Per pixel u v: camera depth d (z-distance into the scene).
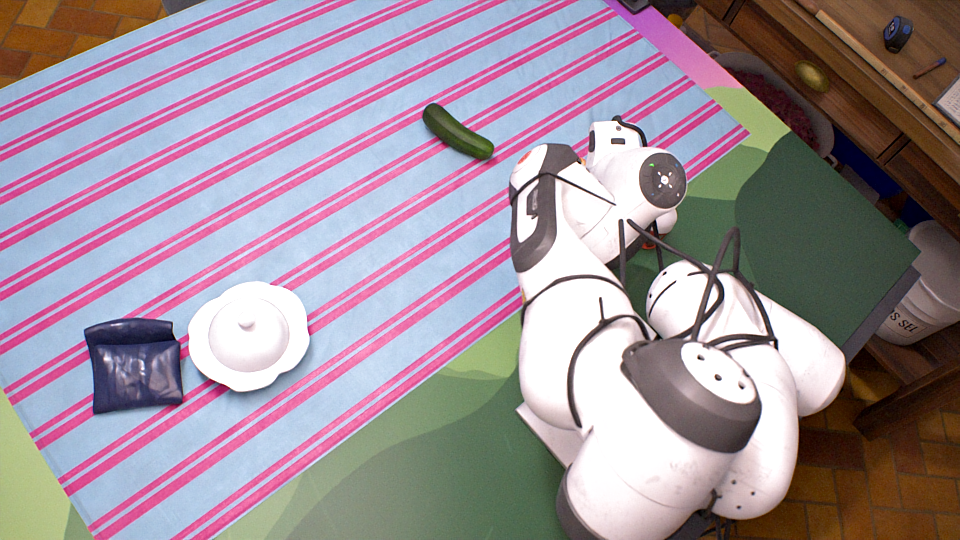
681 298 0.861
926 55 1.668
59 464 0.982
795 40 1.697
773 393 0.699
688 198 1.455
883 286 1.455
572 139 1.464
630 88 1.569
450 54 1.507
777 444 0.647
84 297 1.104
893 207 2.665
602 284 0.730
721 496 0.645
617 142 1.035
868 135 1.680
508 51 1.546
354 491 1.055
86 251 1.140
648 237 0.904
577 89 1.534
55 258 1.123
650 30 1.679
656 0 2.314
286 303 1.133
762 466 0.633
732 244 1.422
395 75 1.449
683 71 1.634
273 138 1.318
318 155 1.320
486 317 1.234
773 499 0.642
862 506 2.050
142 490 0.991
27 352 1.044
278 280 1.187
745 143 1.565
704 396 0.556
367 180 1.316
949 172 1.545
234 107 1.333
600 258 0.933
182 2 2.156
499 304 1.251
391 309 1.205
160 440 1.029
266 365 1.078
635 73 1.595
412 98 1.429
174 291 1.140
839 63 1.614
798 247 1.455
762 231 1.455
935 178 1.606
